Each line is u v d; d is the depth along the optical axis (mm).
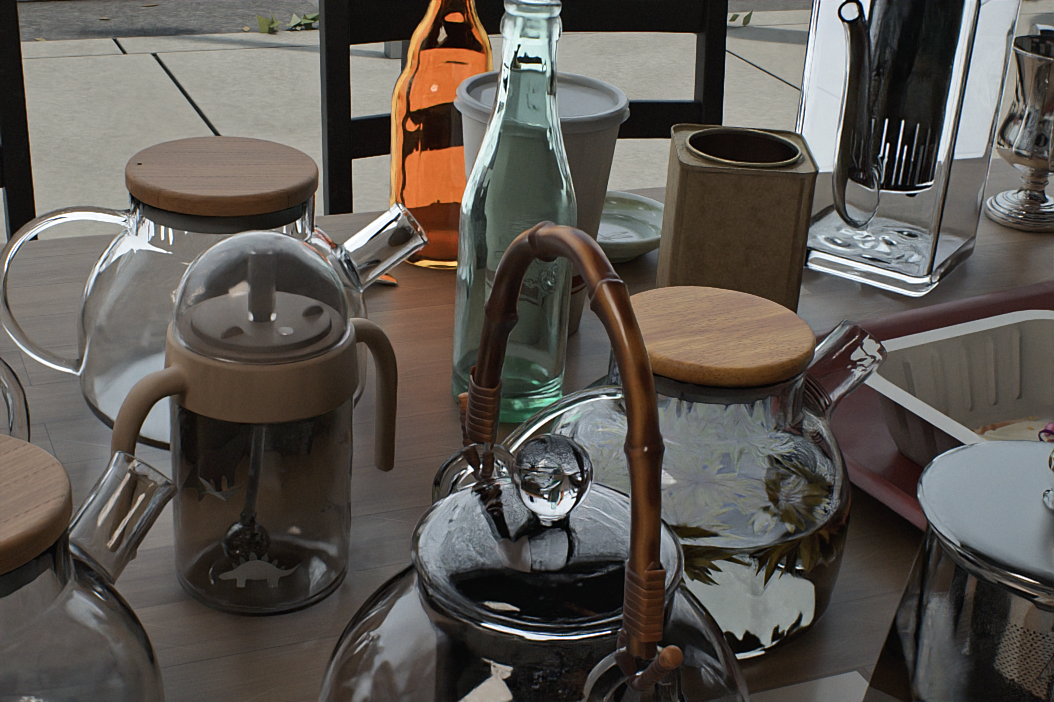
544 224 480
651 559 447
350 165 1443
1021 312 883
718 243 904
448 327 932
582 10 1509
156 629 654
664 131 1561
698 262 909
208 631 655
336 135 1431
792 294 918
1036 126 1111
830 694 640
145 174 764
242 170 777
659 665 446
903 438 808
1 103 1307
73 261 982
